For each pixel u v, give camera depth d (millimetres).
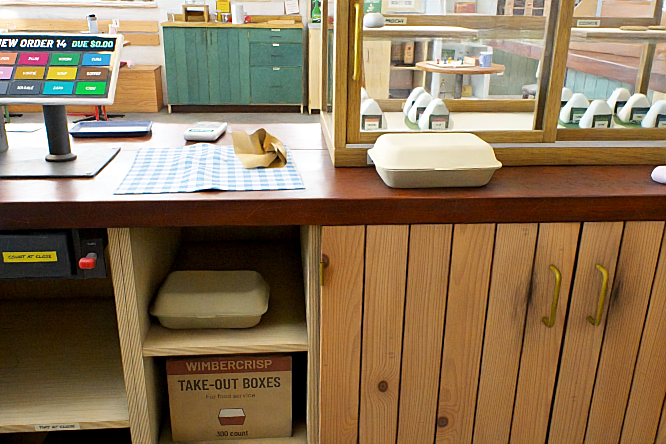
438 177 1120
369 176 1202
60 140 1234
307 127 1622
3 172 1164
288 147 1406
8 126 1569
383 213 1090
